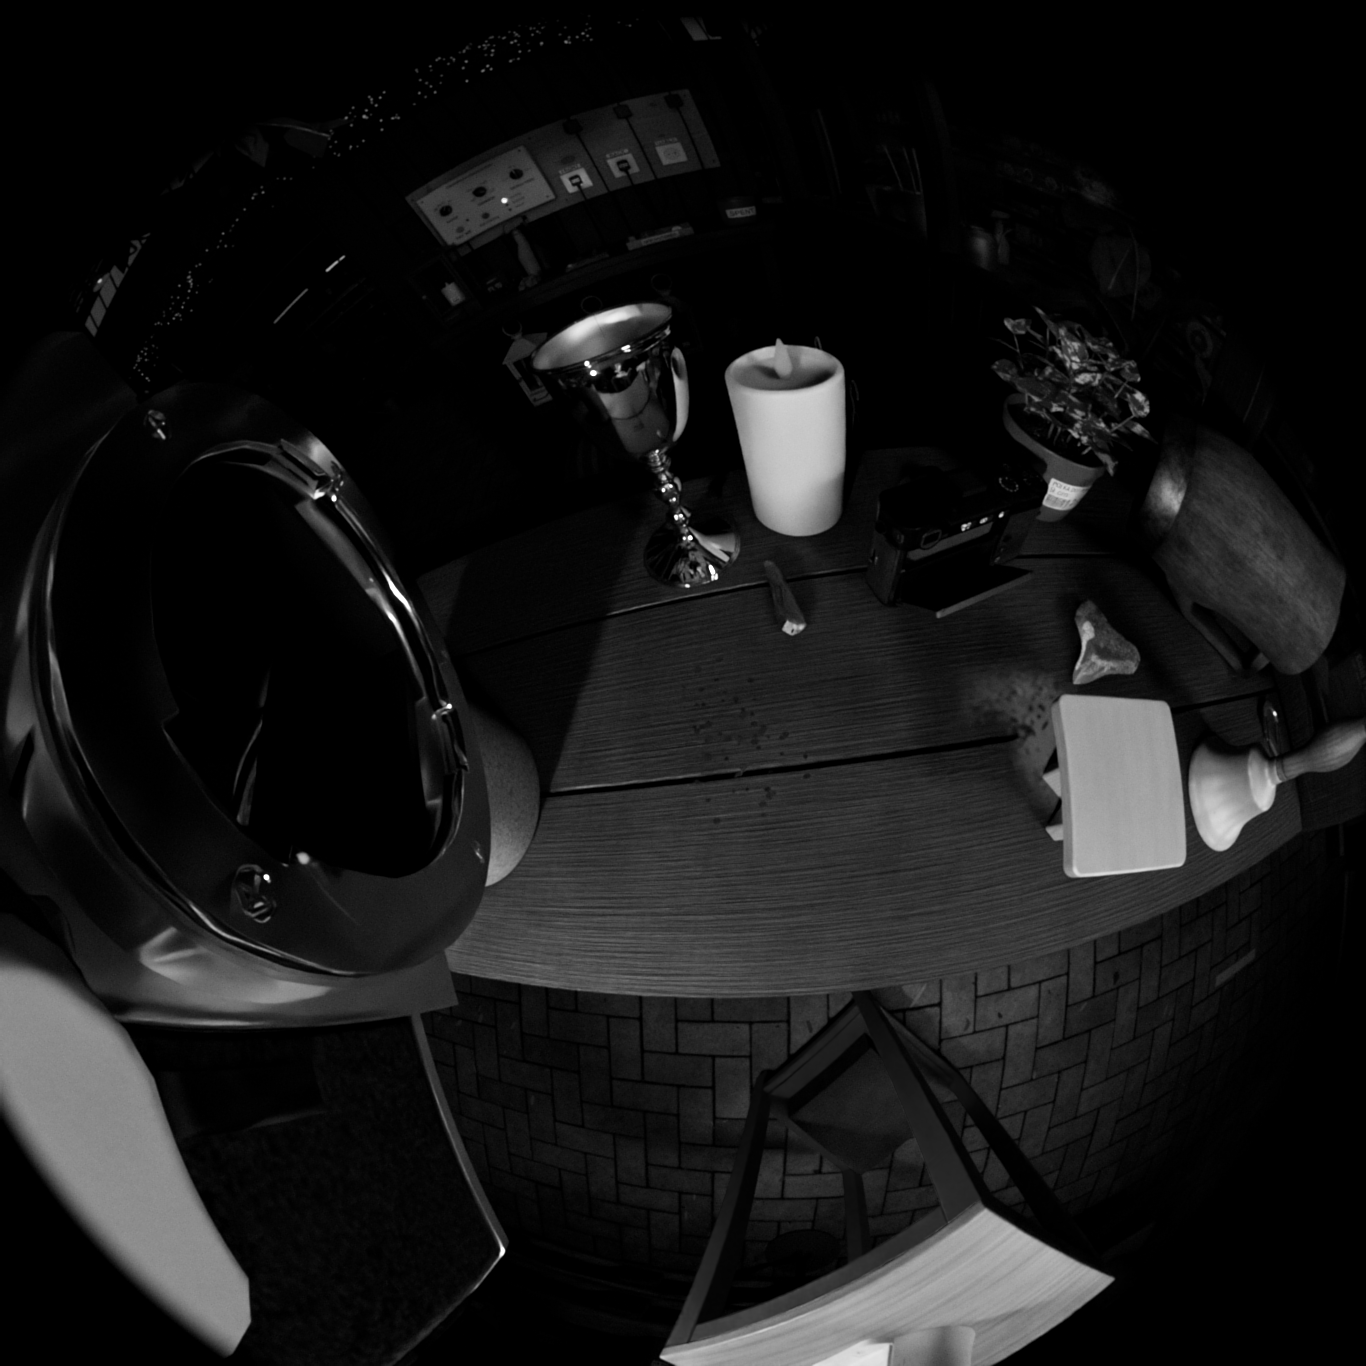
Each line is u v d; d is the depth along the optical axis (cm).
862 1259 17.8
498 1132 112.1
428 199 50.4
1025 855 18.0
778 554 28.2
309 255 284.9
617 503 34.8
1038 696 19.6
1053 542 20.9
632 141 41.8
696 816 25.2
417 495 241.0
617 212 69.9
